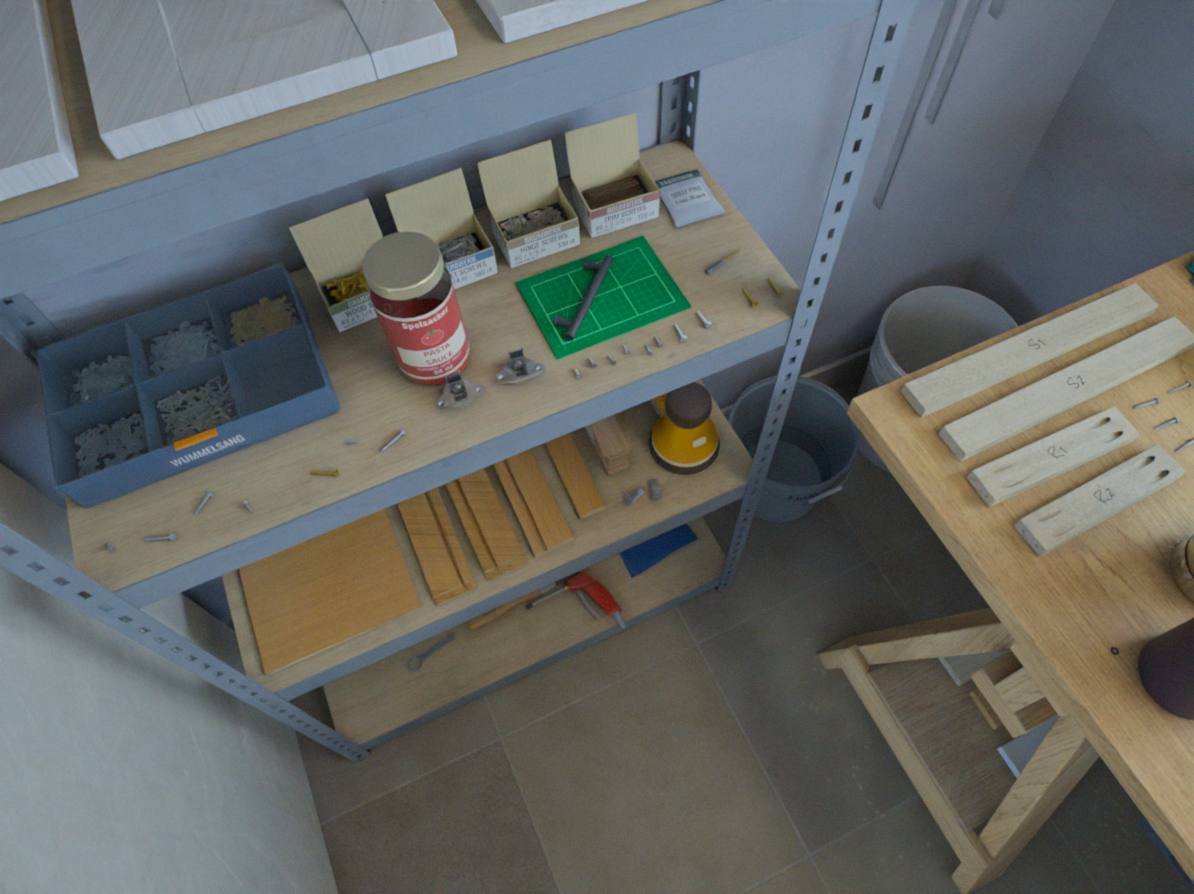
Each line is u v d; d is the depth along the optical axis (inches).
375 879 60.51
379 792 63.56
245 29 21.44
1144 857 59.97
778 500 69.04
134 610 33.79
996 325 69.15
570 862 60.78
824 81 46.91
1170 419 39.67
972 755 54.76
